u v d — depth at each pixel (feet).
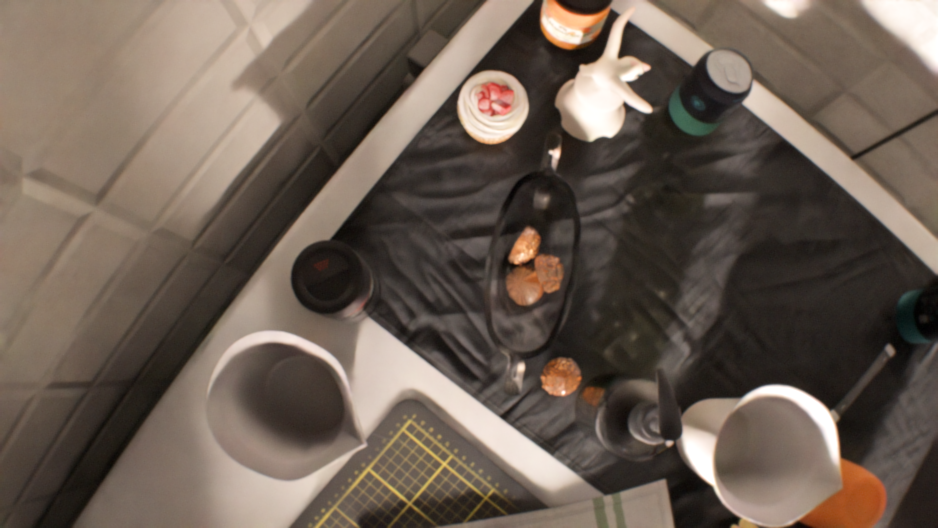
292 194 2.640
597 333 1.911
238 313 1.897
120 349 2.078
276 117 2.074
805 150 2.042
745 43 2.525
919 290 1.859
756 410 1.761
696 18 2.613
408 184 1.979
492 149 2.006
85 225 1.486
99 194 1.466
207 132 1.756
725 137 2.037
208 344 1.879
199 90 1.585
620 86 1.675
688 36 2.105
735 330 1.922
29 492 1.988
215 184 1.998
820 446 1.522
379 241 1.945
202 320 2.621
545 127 2.024
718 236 1.975
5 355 1.448
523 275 1.844
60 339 1.674
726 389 1.889
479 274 1.935
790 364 1.906
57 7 0.979
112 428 2.404
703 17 2.574
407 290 1.921
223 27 1.493
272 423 1.769
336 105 2.437
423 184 1.980
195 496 1.791
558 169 2.000
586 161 2.007
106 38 1.153
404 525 1.790
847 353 1.916
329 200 1.967
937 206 2.405
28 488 1.965
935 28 1.713
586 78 1.837
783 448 1.684
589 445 1.851
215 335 1.885
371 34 2.273
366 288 1.626
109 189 1.494
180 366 2.709
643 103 1.634
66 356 1.758
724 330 1.922
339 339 1.892
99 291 1.735
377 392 1.868
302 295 1.553
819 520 1.647
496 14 2.097
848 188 2.023
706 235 1.974
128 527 1.761
